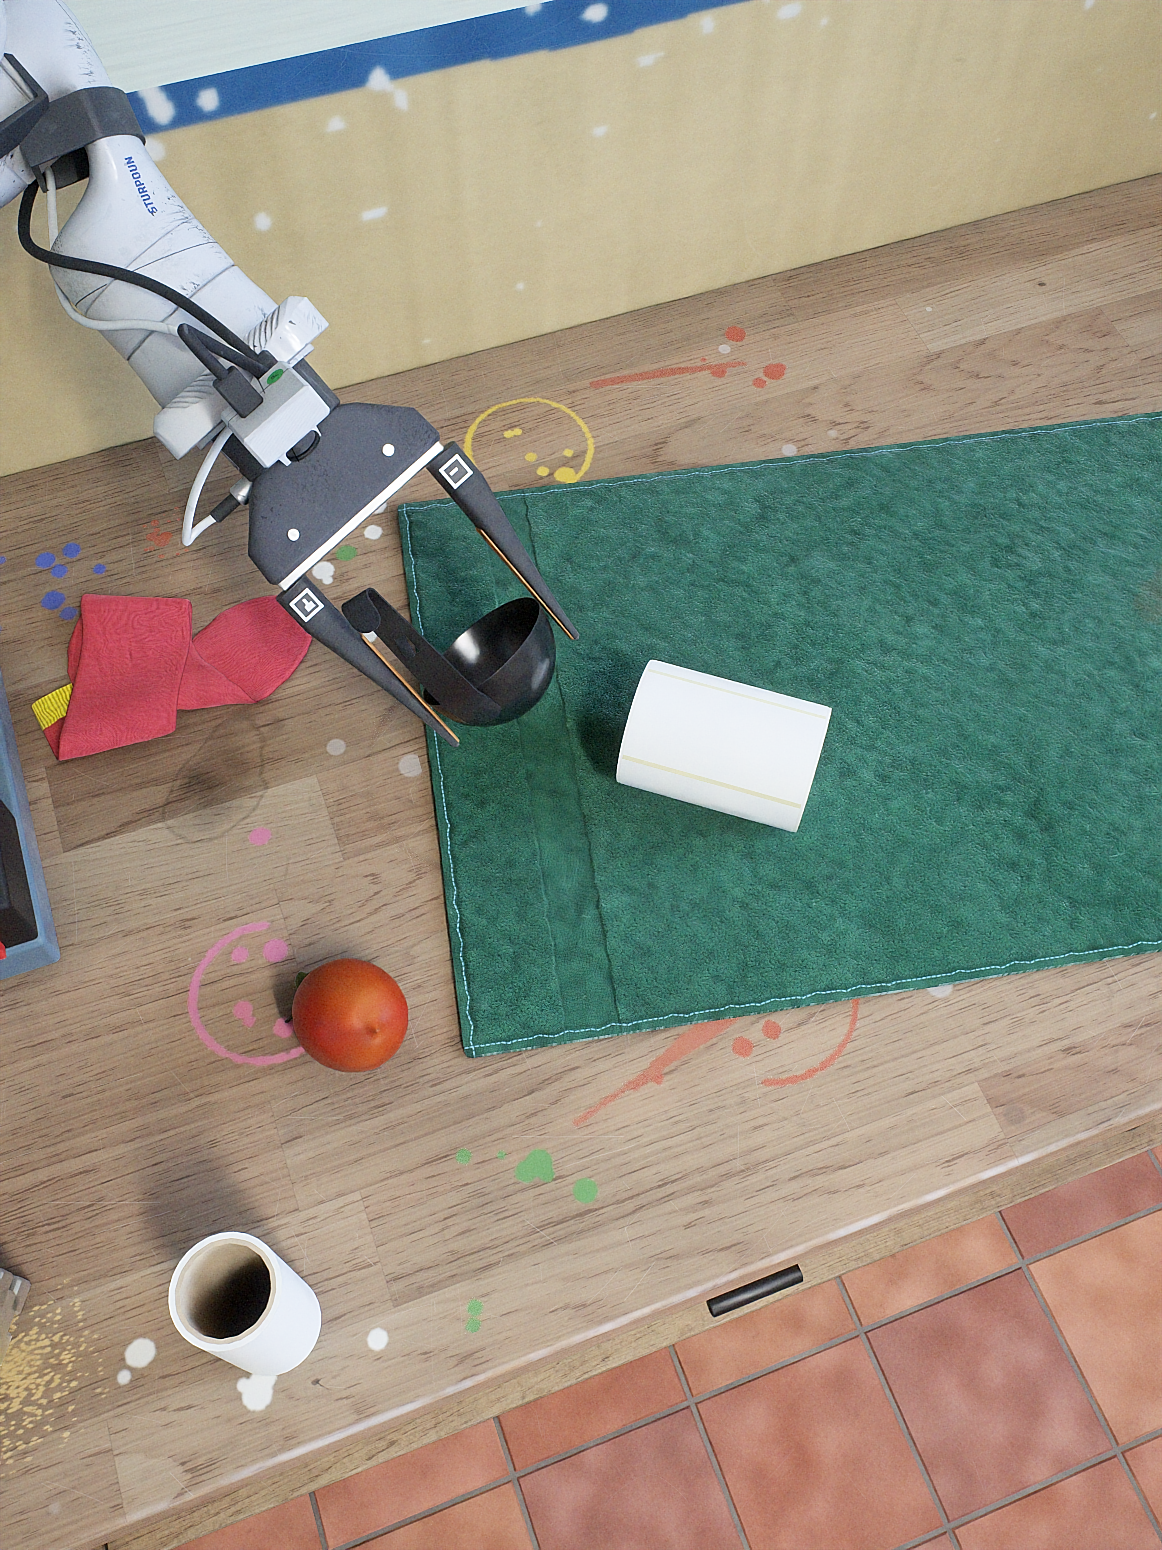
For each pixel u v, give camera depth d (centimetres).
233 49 73.1
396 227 86.3
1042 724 82.1
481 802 79.2
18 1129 70.4
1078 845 78.3
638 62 82.6
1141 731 82.0
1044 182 103.9
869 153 95.2
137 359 63.8
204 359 53.9
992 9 88.7
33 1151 69.8
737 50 84.4
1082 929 75.8
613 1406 144.6
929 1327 148.7
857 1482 141.4
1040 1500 140.8
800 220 98.2
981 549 88.4
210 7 70.9
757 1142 70.4
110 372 87.7
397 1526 139.4
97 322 62.7
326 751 81.3
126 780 80.2
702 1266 67.5
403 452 67.2
